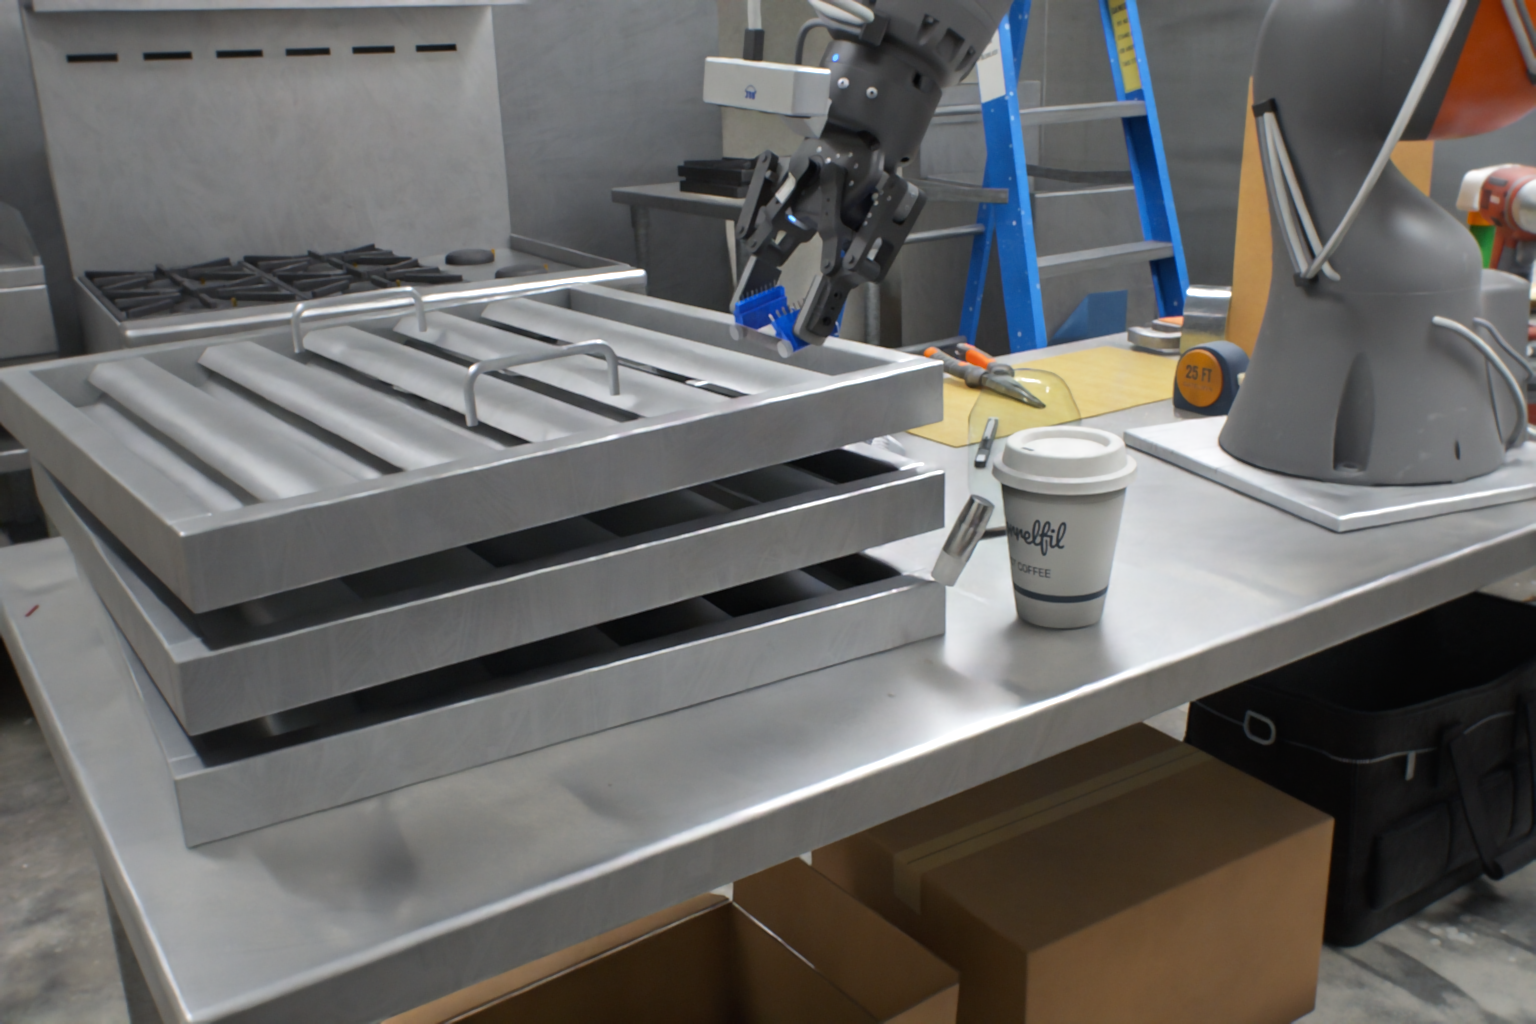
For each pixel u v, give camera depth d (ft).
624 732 2.812
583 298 4.224
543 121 13.586
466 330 3.765
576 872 2.345
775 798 2.550
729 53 14.518
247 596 2.318
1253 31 13.144
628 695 2.827
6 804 8.751
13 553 3.963
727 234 15.026
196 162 9.467
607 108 13.916
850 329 16.232
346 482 2.500
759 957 4.894
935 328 13.692
